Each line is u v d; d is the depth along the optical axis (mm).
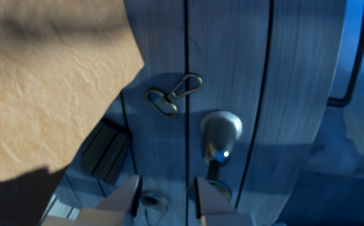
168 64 278
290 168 322
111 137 354
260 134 302
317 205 1155
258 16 222
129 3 245
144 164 387
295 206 1194
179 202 427
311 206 1169
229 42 246
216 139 266
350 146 482
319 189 1081
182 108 308
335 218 1195
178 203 429
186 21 254
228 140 268
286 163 318
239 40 242
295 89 255
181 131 330
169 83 292
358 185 1002
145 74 293
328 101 266
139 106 323
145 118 332
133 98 318
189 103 302
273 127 291
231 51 251
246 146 318
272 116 283
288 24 217
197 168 363
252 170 340
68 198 545
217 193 122
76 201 540
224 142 264
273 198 366
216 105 294
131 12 251
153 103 310
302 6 201
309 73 239
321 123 472
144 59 282
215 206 111
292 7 205
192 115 311
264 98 272
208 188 128
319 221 1238
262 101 276
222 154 257
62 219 82
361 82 387
